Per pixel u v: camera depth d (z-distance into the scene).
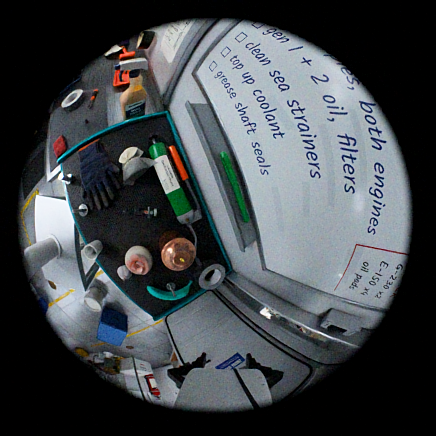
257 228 0.245
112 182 0.256
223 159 0.178
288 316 0.224
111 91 0.181
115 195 0.260
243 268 0.431
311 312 0.189
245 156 0.184
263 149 0.150
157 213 0.329
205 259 0.456
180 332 0.971
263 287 0.368
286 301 0.277
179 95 0.217
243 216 0.219
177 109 0.264
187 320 1.150
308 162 0.106
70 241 0.228
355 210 0.071
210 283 0.433
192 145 0.310
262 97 0.096
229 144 0.191
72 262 0.224
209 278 0.469
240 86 0.103
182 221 0.345
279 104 0.088
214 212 0.405
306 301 0.200
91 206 0.209
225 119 0.167
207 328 0.986
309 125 0.078
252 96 0.105
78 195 0.189
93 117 0.185
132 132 0.260
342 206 0.087
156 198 0.340
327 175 0.091
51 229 0.154
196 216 0.367
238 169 0.208
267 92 0.086
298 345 0.411
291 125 0.096
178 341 0.837
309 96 0.053
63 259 0.191
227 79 0.105
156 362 1.070
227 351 0.644
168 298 0.341
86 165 0.180
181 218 0.340
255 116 0.125
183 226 0.397
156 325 1.205
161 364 1.131
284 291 0.270
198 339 0.851
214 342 0.784
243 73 0.082
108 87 0.157
